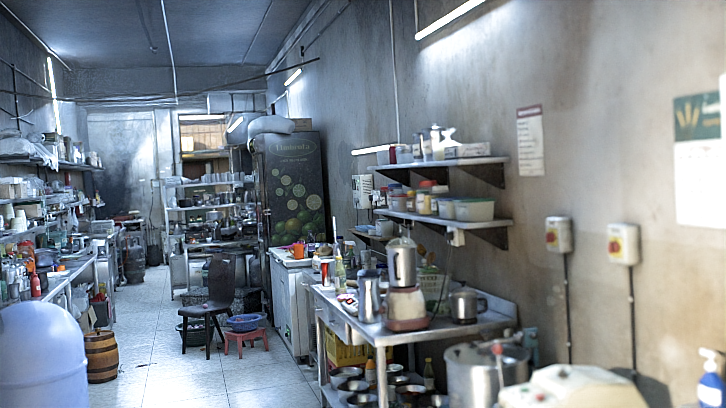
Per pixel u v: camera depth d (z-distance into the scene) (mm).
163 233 12234
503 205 3050
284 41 8749
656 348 2103
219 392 4800
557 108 2554
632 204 2166
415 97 4075
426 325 2893
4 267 4219
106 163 12289
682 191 1936
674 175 1969
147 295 9128
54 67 9291
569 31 2437
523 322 2947
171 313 7780
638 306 2174
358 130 5440
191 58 9686
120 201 12378
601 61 2267
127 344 6406
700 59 1837
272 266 6292
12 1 6187
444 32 3564
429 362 4186
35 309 2956
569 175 2508
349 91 5630
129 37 8034
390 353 4466
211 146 16426
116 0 6383
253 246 8036
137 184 12452
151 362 5712
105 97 11058
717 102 1784
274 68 9822
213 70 10491
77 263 6248
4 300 4246
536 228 2776
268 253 6100
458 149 2978
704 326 1897
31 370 2838
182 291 9278
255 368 5344
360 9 5115
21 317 2898
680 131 1925
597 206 2351
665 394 2078
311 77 7174
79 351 3039
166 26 7305
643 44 2057
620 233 2140
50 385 2882
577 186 2462
